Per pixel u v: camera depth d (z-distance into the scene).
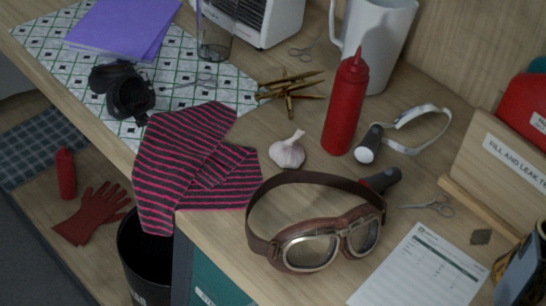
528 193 0.904
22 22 1.358
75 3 1.417
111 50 1.249
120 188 2.001
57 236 1.856
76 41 1.269
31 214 1.912
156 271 1.775
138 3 1.378
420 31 1.245
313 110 1.175
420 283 0.897
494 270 0.904
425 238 0.960
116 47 1.257
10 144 2.095
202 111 1.138
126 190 1.978
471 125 0.953
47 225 1.884
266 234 0.964
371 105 1.193
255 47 1.304
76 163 2.072
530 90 0.857
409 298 0.878
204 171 1.044
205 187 1.017
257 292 0.900
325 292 0.889
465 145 0.979
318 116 1.164
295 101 1.192
